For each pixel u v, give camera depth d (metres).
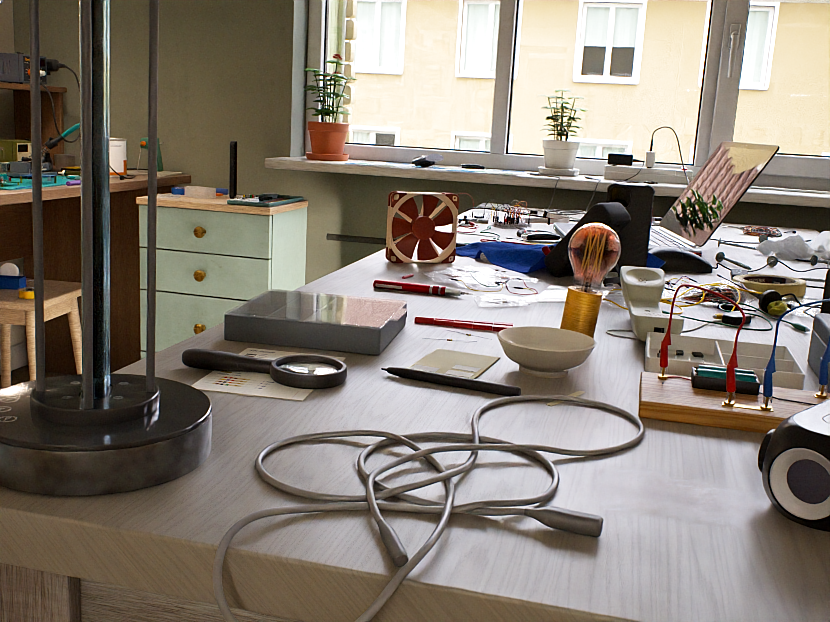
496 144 2.934
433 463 0.646
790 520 0.590
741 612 0.473
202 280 2.615
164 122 3.078
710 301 1.310
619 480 0.641
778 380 0.876
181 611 0.585
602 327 1.125
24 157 2.945
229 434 0.689
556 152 2.748
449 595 0.482
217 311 2.650
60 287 2.638
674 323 1.012
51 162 2.887
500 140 2.928
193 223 2.615
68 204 3.167
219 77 2.997
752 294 1.306
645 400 0.779
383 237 2.961
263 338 0.956
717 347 0.968
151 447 0.580
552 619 0.470
